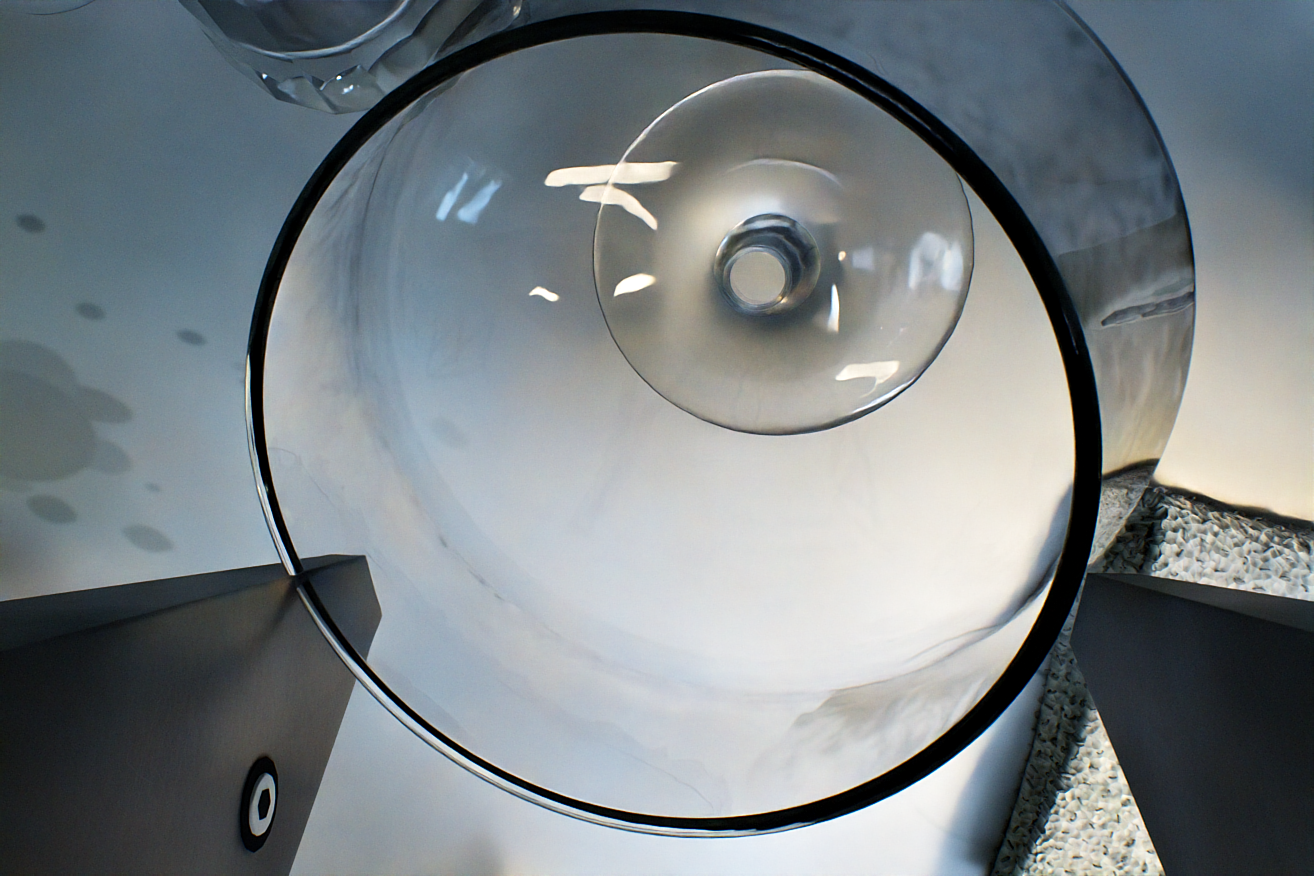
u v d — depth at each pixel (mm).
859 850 284
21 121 308
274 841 100
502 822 297
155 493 306
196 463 304
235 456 303
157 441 306
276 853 100
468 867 298
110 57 303
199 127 301
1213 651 84
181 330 304
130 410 306
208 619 87
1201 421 269
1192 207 268
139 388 306
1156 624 95
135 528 308
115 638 73
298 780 106
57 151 307
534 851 296
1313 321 265
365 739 301
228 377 302
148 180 303
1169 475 271
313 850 304
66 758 68
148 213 304
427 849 300
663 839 291
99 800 71
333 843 303
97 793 71
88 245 306
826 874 286
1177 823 91
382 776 301
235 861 92
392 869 301
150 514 307
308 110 296
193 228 302
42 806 65
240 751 93
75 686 69
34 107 307
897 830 283
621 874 293
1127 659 101
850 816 284
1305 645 71
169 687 81
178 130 302
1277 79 264
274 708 100
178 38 301
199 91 300
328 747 115
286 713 103
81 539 310
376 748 301
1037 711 276
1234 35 265
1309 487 266
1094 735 256
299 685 107
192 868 84
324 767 113
